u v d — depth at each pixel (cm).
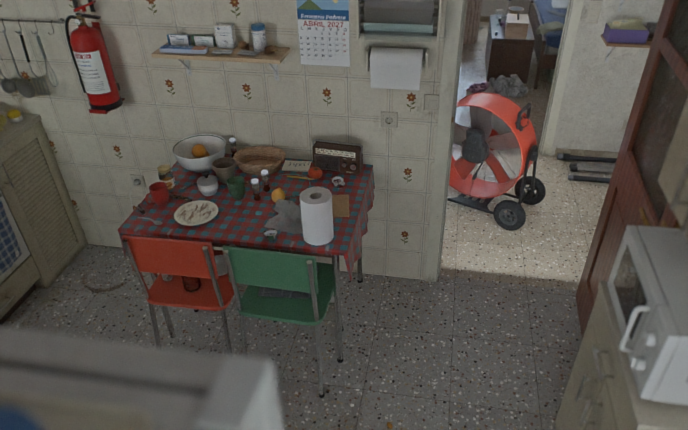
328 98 261.6
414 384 258.9
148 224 238.8
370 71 250.2
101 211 331.0
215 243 238.2
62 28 264.9
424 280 317.1
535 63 593.3
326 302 240.7
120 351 69.9
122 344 71.0
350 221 238.2
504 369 265.1
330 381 261.0
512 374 262.6
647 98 223.0
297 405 250.6
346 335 284.1
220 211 245.9
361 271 311.5
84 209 332.6
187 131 286.7
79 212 334.8
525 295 305.9
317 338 236.5
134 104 282.8
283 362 270.6
